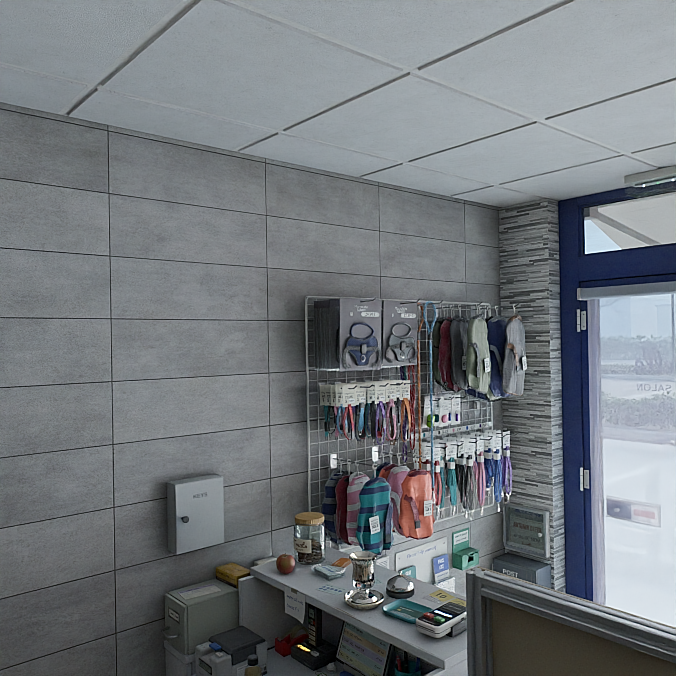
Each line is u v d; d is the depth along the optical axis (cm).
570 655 91.7
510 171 264.7
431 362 265.7
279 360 244.0
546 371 317.5
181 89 173.6
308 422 248.2
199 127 204.3
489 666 101.2
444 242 308.8
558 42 149.8
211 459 224.3
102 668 198.3
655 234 351.6
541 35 146.2
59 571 190.4
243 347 233.6
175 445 215.4
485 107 191.0
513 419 332.5
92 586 196.7
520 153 239.2
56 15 133.6
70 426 193.1
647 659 83.5
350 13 134.9
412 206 294.3
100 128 200.5
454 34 145.0
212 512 217.0
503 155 241.4
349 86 173.5
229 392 229.4
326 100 183.3
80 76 164.0
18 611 182.9
